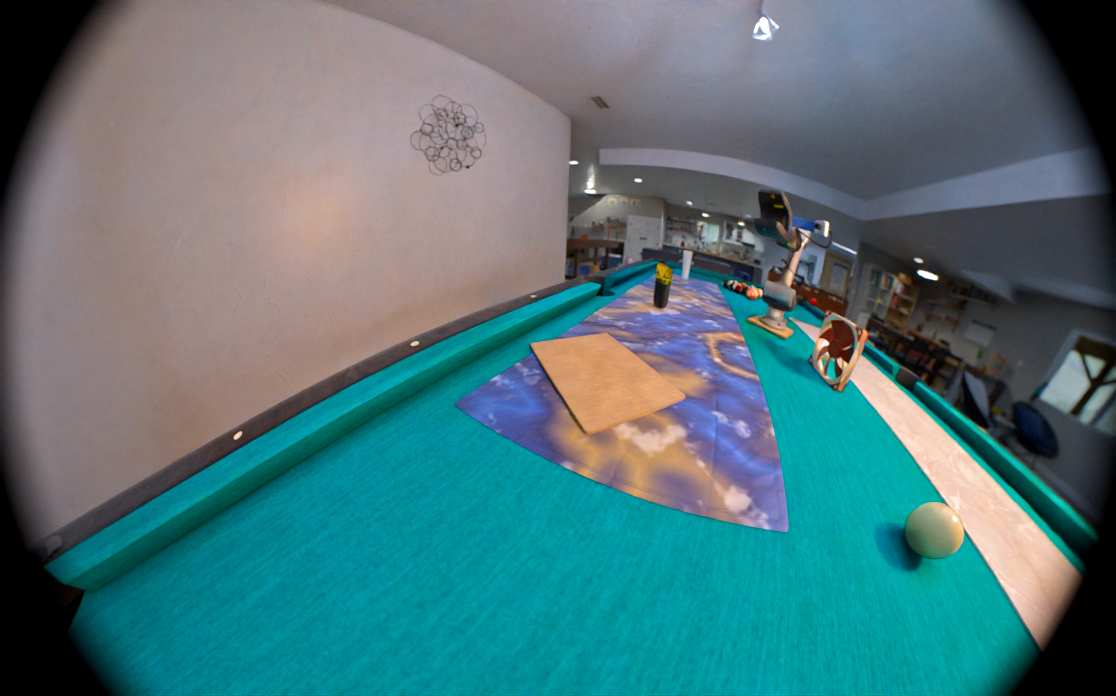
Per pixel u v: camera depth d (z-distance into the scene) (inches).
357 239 32.05
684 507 5.72
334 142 19.11
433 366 10.59
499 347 15.60
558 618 2.90
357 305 36.13
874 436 5.06
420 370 9.93
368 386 8.16
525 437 8.83
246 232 12.08
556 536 5.21
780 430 8.01
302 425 5.13
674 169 98.17
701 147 76.56
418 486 6.08
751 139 50.81
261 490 2.92
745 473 6.38
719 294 36.72
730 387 11.74
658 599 3.12
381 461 6.56
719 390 11.53
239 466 2.30
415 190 39.08
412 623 2.06
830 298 74.36
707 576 3.37
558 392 11.57
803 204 86.06
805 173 51.95
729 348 16.57
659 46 23.07
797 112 23.57
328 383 7.76
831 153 29.10
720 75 25.88
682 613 2.59
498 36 22.89
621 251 327.95
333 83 12.02
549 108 61.31
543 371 13.21
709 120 50.70
